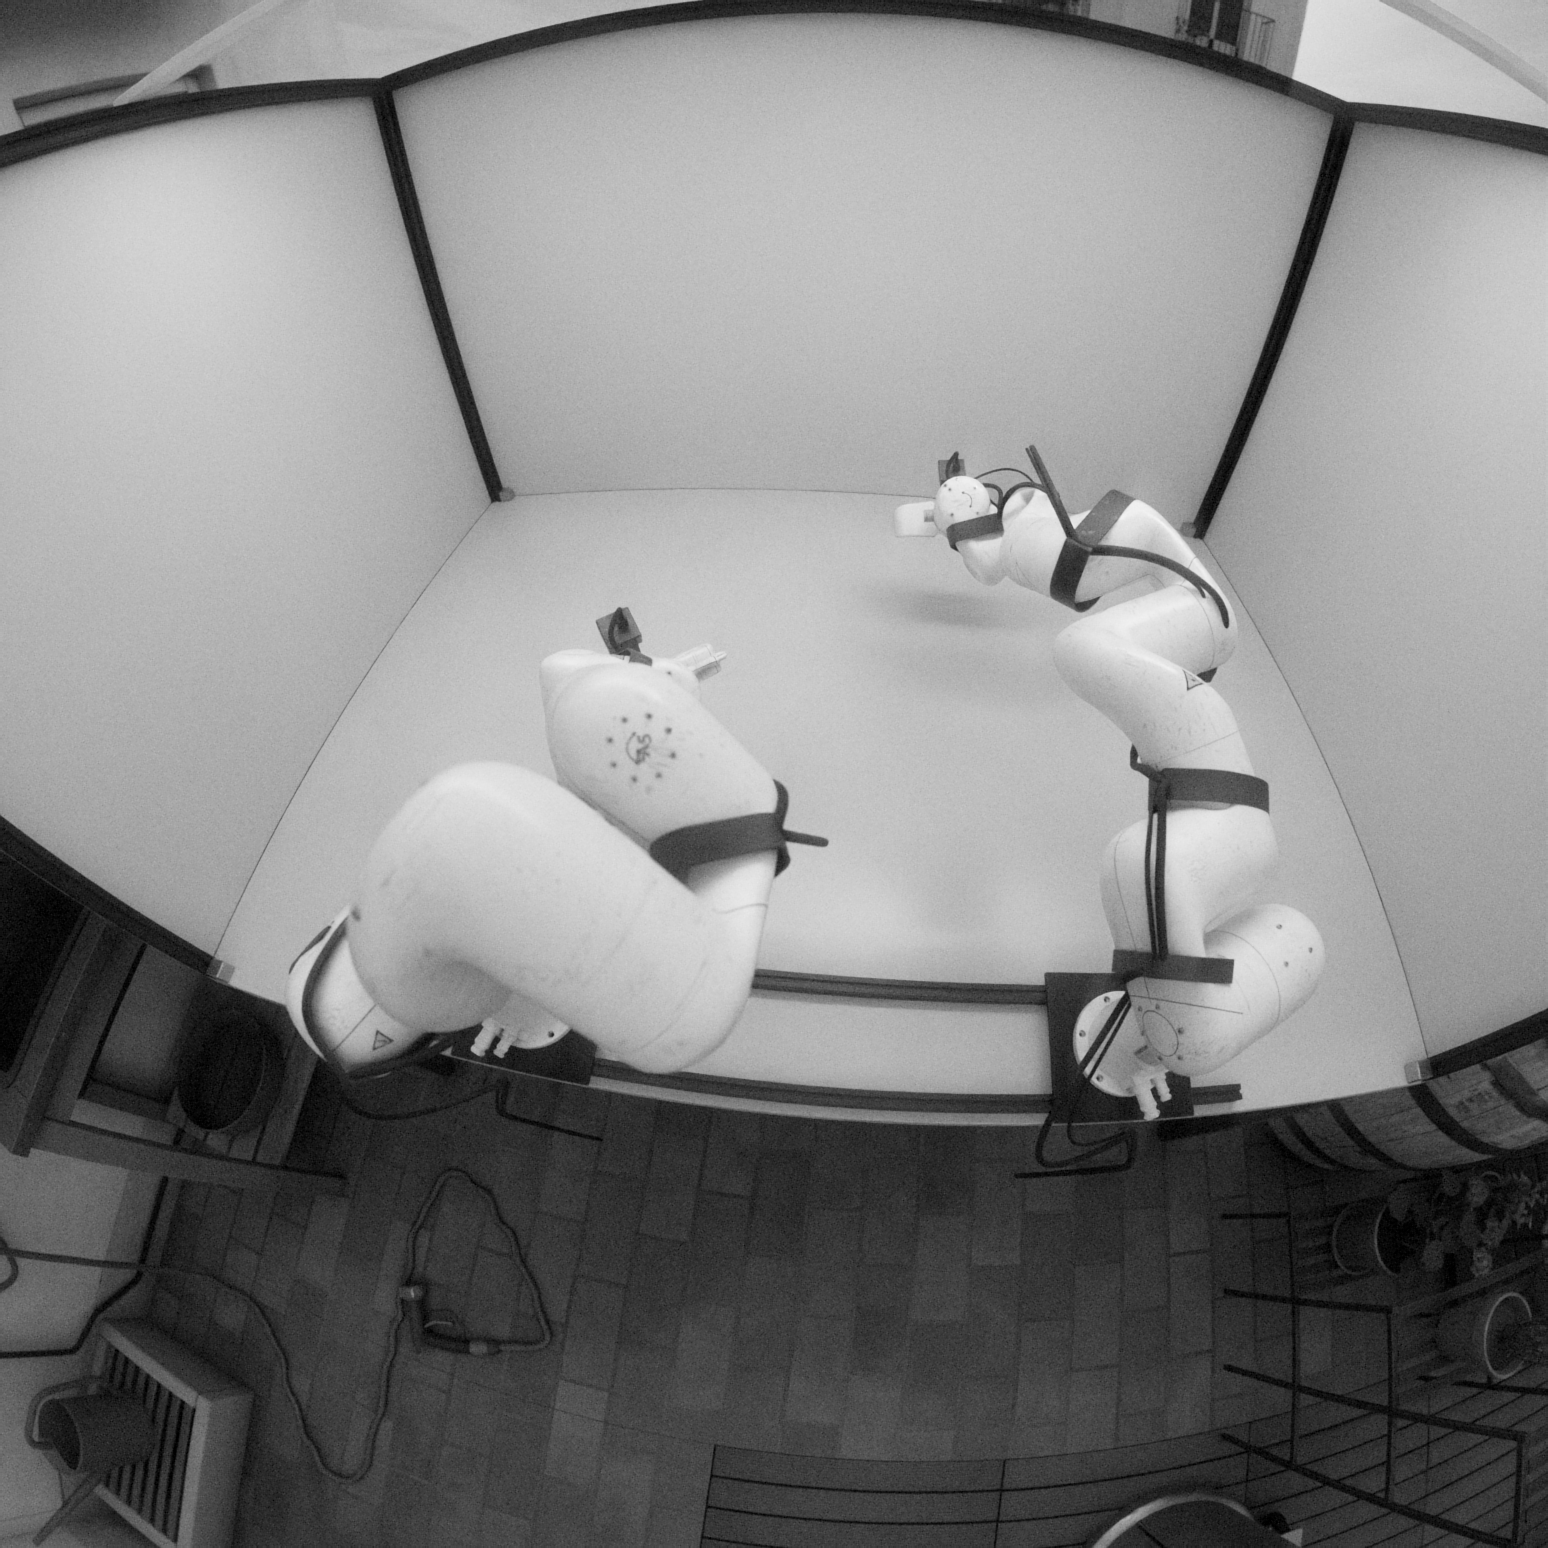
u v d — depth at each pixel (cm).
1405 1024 60.0
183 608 65.1
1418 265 50.8
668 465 138.1
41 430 38.4
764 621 111.2
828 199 87.9
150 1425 57.1
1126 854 40.3
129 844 58.6
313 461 85.0
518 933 21.4
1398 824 69.9
